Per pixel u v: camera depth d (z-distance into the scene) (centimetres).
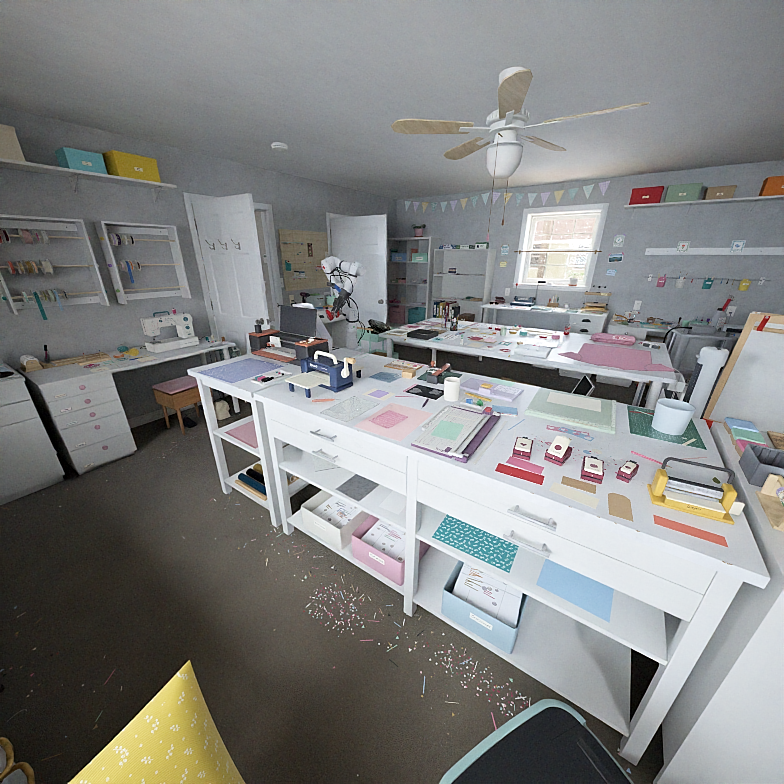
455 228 536.0
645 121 240.7
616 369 235.3
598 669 123.7
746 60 165.6
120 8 131.8
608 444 120.3
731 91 196.7
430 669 134.0
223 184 341.2
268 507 202.8
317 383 158.6
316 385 158.4
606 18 136.6
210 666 134.8
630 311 431.2
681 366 336.4
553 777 65.0
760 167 343.4
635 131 260.0
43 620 151.6
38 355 258.2
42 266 241.5
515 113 167.5
